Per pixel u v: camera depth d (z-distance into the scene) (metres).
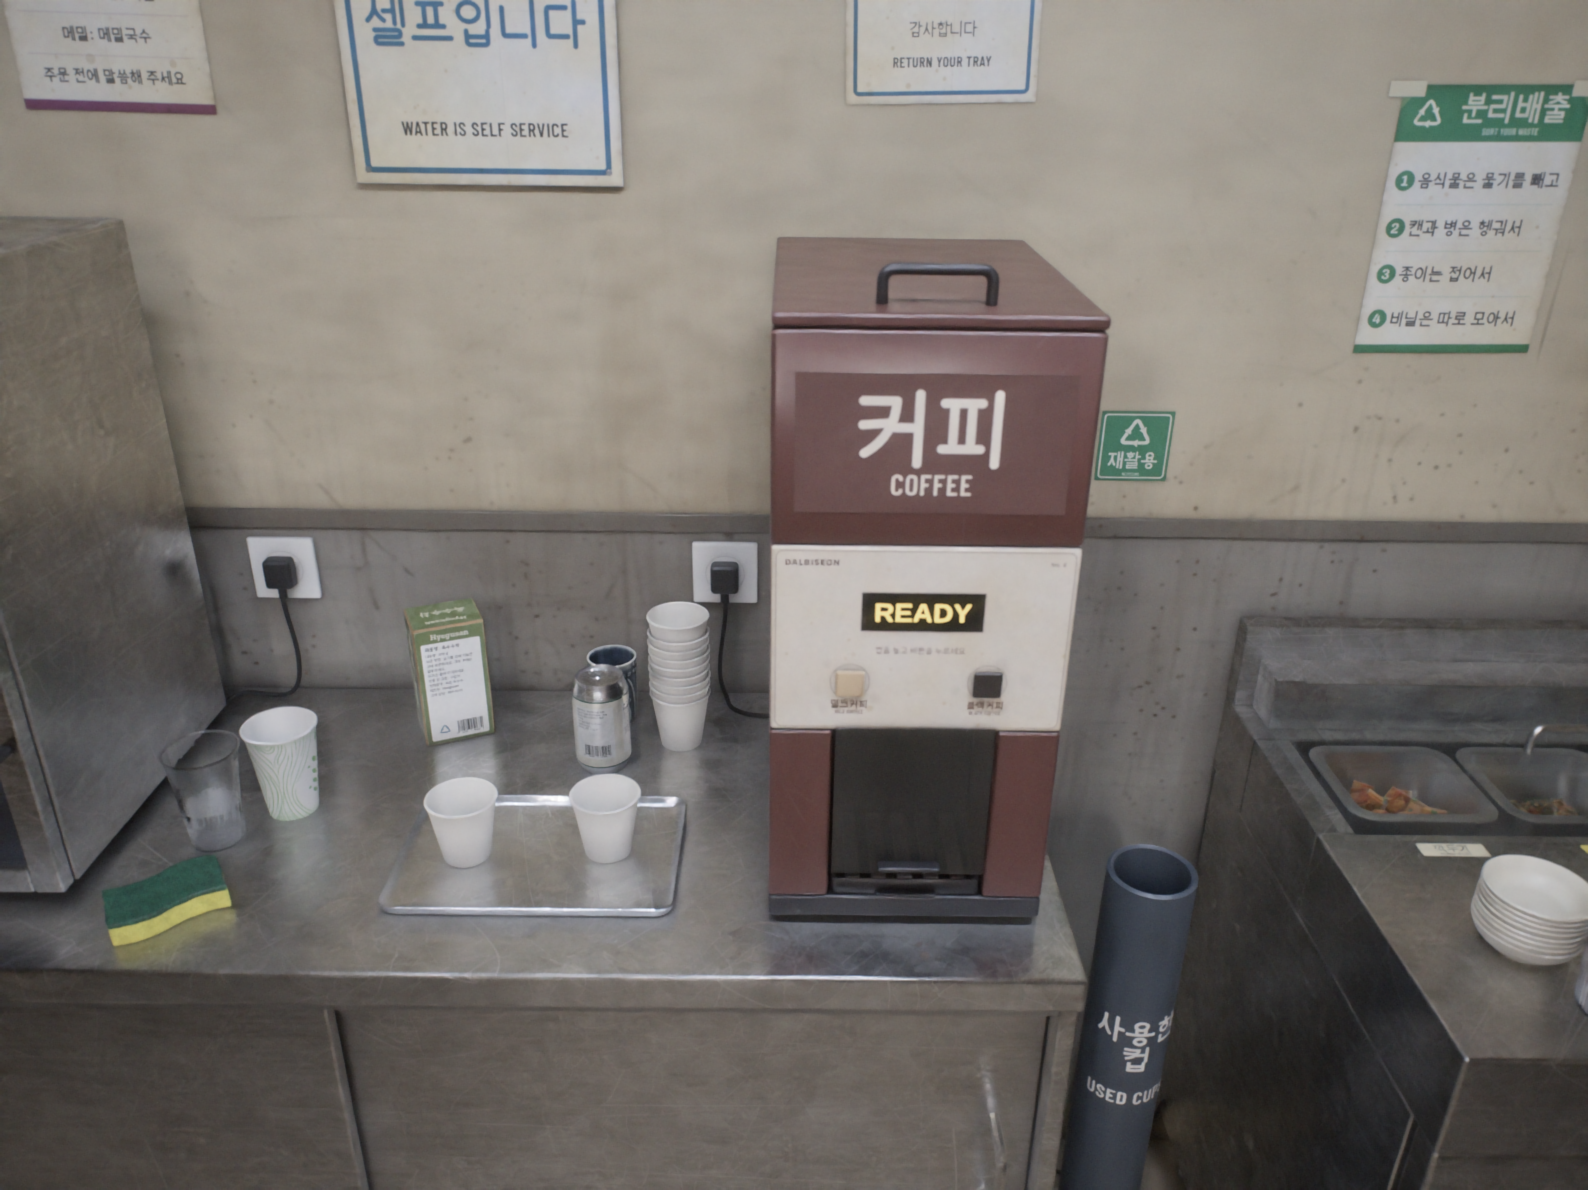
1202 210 1.387
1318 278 1.420
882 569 1.048
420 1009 1.176
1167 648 1.622
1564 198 1.381
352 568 1.572
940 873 1.225
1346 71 1.326
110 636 1.291
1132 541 1.557
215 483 1.526
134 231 1.397
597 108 1.333
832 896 1.198
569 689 1.648
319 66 1.323
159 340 1.450
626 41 1.313
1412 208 1.385
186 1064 1.217
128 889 1.210
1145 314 1.437
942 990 1.150
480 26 1.299
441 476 1.523
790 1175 1.318
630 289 1.425
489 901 1.234
